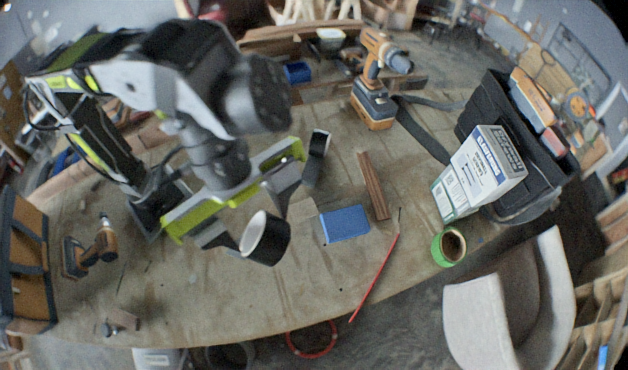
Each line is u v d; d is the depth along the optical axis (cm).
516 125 37.7
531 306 76.9
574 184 166.4
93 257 42.4
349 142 62.7
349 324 122.3
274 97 16.5
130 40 13.0
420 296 127.7
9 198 28.1
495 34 363.8
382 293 44.8
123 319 38.4
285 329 41.8
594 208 145.4
